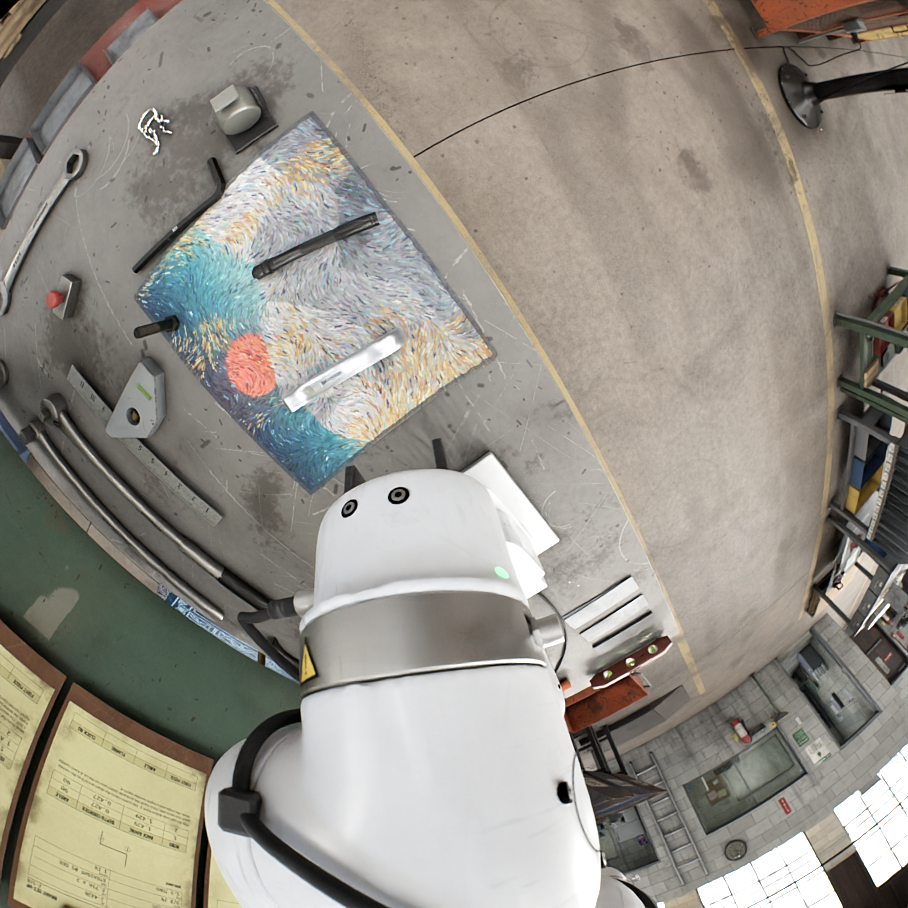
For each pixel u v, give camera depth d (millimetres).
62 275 191
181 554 421
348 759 58
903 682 3888
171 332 289
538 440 450
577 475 488
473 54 710
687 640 2800
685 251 1191
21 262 156
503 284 1160
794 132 901
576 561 572
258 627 518
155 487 365
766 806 2783
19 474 245
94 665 255
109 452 324
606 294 1238
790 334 1472
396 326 351
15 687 121
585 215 1078
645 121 901
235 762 67
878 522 1802
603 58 748
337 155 251
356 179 268
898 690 3876
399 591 83
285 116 214
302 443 388
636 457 1633
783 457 1907
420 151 881
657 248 1173
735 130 917
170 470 361
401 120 811
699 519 1967
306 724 69
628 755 4702
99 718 208
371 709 64
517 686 76
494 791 53
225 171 226
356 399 379
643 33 675
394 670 70
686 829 3179
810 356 1570
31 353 220
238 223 258
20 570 204
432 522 112
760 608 2976
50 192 138
